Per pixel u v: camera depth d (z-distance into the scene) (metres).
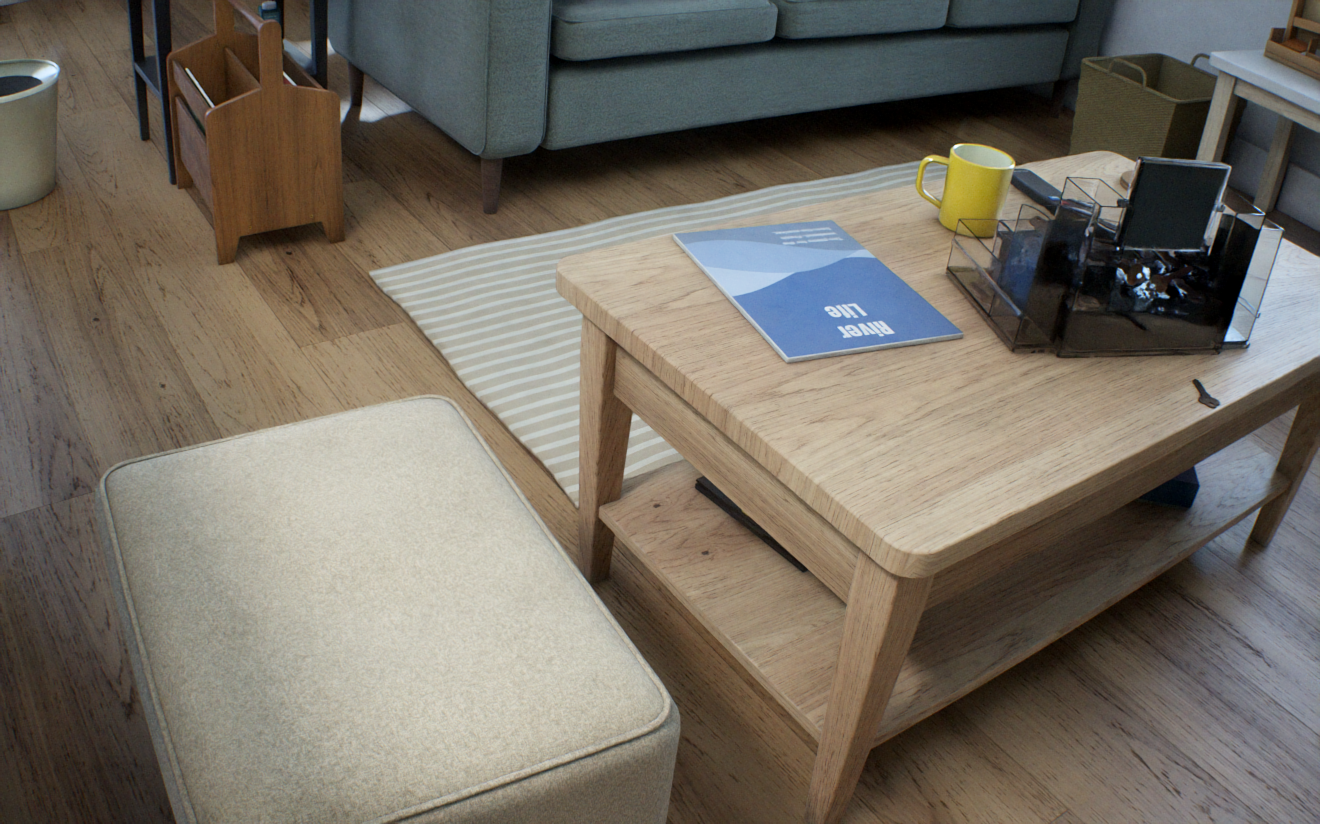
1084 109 2.832
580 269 1.246
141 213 2.253
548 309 2.038
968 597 1.311
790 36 2.483
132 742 1.175
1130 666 1.416
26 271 2.018
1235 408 1.156
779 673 1.189
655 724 0.848
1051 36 3.035
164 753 0.780
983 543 0.945
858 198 1.485
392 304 2.019
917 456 1.009
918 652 1.230
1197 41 2.994
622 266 1.260
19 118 2.127
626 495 1.417
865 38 2.686
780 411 1.049
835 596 1.296
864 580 0.992
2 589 1.338
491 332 1.949
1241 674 1.412
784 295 1.224
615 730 0.838
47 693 1.212
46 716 1.184
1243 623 1.498
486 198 2.338
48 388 1.711
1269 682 1.401
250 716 0.794
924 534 0.918
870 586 0.987
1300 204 2.849
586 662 0.870
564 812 0.831
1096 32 3.112
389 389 1.796
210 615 0.870
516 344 1.926
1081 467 1.017
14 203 2.230
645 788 0.867
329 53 3.208
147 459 1.052
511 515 1.014
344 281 2.075
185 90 2.122
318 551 0.949
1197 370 1.192
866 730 1.082
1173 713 1.348
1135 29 3.154
